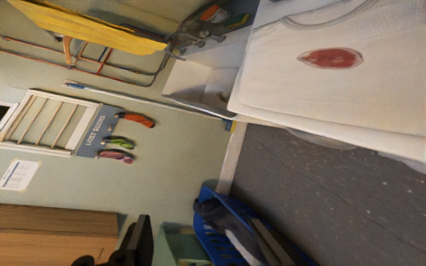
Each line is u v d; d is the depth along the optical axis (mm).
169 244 787
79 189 855
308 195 740
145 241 88
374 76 192
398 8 204
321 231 660
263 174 932
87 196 858
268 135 1012
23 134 806
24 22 936
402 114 160
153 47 539
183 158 1023
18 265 642
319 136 264
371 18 222
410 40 181
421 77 162
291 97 256
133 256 76
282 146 920
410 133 153
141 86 990
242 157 1083
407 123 155
